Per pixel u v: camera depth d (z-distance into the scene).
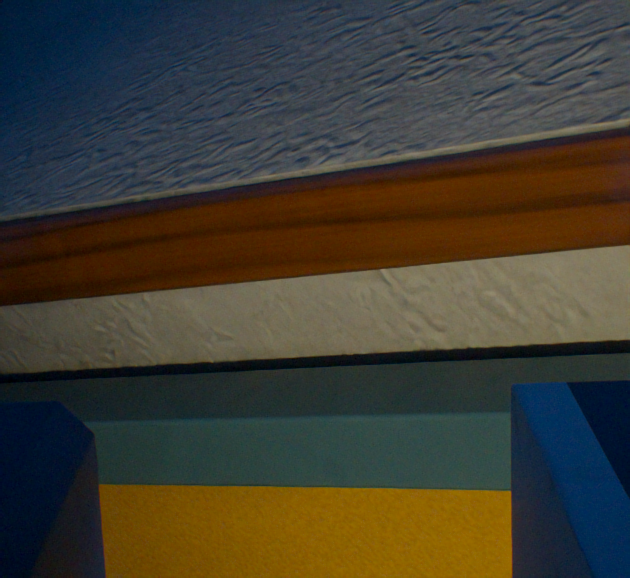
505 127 0.510
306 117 0.603
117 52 0.816
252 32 0.736
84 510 0.094
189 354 0.653
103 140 0.695
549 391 0.097
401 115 0.560
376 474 0.556
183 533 0.673
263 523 0.638
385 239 0.542
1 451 0.090
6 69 0.892
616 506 0.078
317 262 0.566
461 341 0.565
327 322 0.597
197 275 0.605
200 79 0.709
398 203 0.529
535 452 0.089
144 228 0.606
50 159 0.706
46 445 0.092
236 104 0.655
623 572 0.070
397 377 0.555
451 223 0.521
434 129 0.535
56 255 0.645
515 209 0.504
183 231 0.595
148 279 0.622
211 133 0.637
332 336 0.600
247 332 0.625
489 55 0.572
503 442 0.512
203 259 0.598
